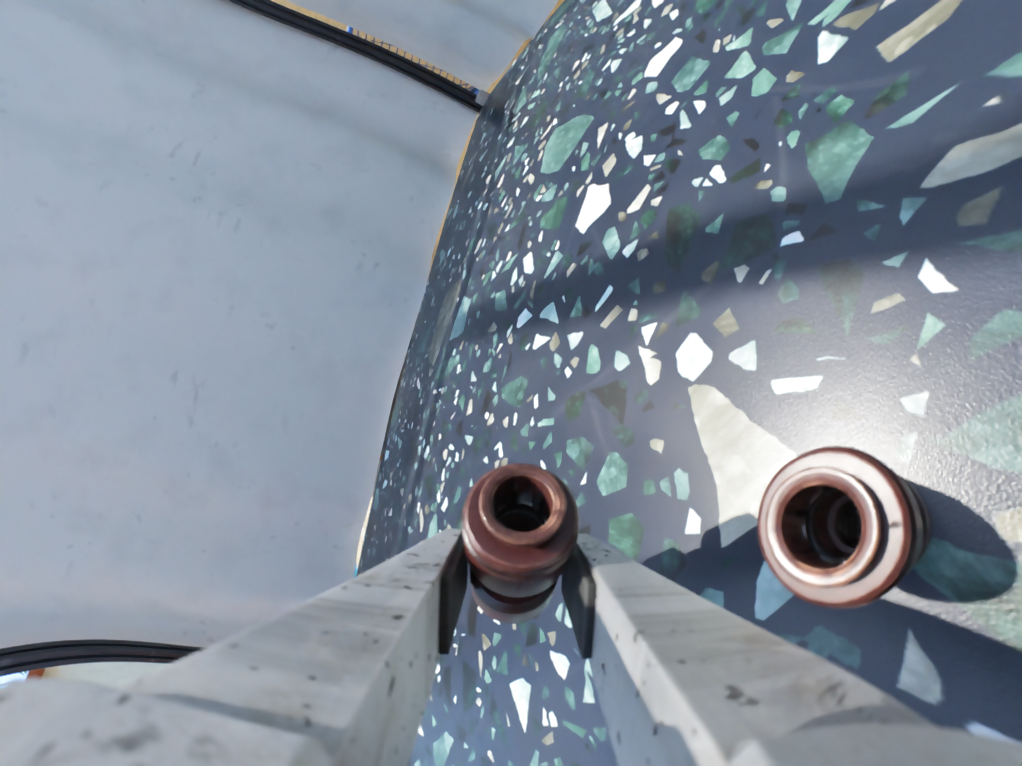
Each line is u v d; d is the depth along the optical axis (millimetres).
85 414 378
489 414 275
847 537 68
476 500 75
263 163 479
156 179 402
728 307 126
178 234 422
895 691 57
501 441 249
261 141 470
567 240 238
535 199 299
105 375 392
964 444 58
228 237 453
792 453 96
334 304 528
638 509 140
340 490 541
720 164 140
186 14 401
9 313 337
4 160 322
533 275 268
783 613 84
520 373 249
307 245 502
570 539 70
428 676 55
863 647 64
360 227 552
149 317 421
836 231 93
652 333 156
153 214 402
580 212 232
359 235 548
